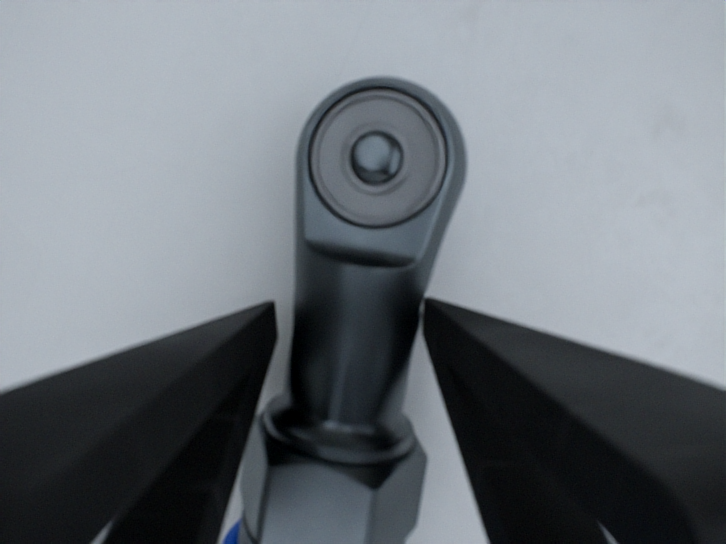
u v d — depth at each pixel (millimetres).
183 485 74
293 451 89
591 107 113
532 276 117
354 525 85
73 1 121
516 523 69
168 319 126
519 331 77
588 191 114
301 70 117
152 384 58
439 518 124
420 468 97
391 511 90
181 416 61
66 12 121
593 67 112
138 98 121
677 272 114
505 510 71
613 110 112
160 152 122
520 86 113
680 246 114
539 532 68
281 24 117
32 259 127
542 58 113
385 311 87
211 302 124
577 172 114
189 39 119
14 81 124
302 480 86
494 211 116
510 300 118
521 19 112
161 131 122
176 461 78
